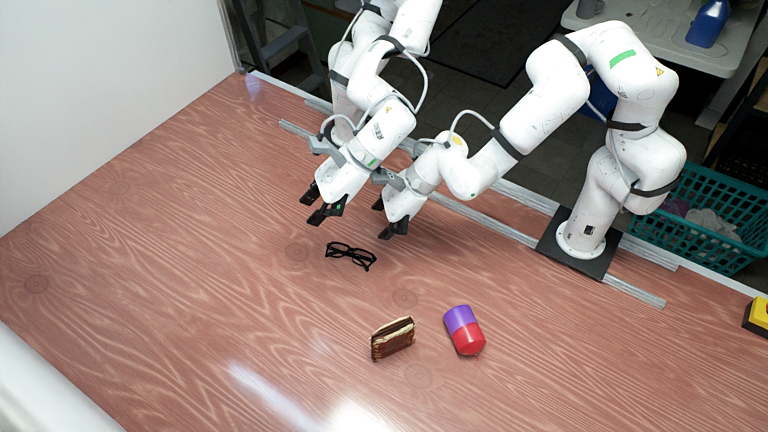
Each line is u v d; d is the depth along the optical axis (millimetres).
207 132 1650
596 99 2894
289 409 1089
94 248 1358
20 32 1206
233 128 1662
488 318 1225
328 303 1252
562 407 1091
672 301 1253
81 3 1296
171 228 1401
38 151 1367
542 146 2852
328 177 1047
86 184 1506
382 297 1262
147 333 1202
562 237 1333
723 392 1110
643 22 2300
